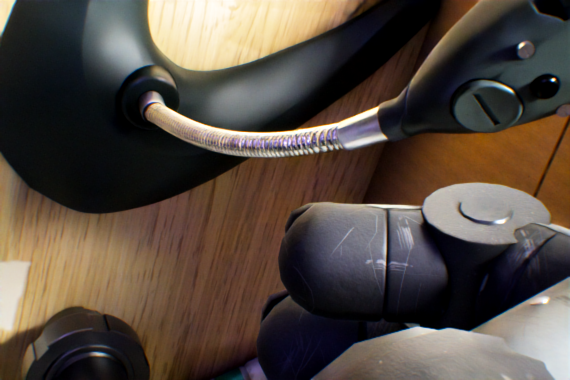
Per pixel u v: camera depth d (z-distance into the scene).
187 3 0.385
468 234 0.171
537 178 0.344
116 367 0.389
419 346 0.090
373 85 0.432
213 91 0.391
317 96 0.408
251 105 0.398
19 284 0.411
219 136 0.301
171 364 0.458
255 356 0.473
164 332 0.448
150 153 0.380
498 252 0.169
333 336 0.197
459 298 0.176
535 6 0.220
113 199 0.399
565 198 0.329
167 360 0.456
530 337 0.093
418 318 0.180
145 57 0.367
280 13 0.401
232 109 0.394
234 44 0.400
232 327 0.461
